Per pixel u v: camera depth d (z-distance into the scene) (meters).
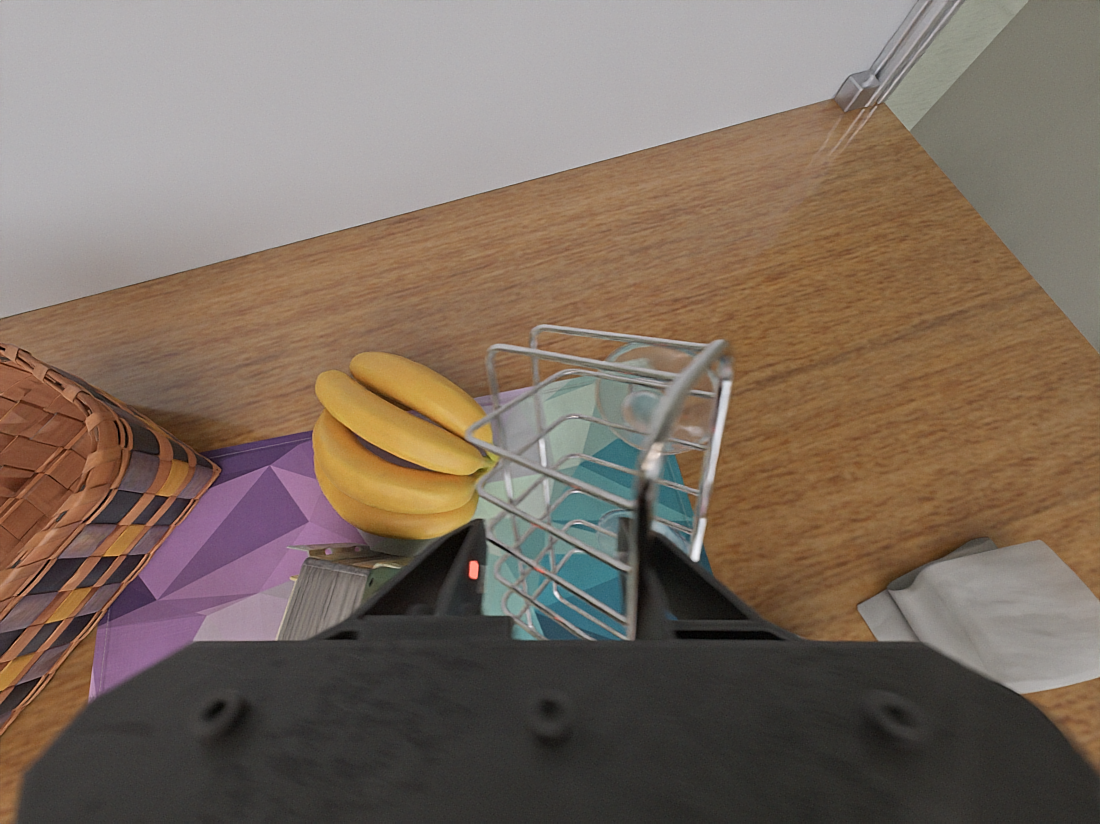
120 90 0.276
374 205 0.420
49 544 0.236
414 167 0.396
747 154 0.466
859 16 0.406
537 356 0.099
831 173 0.457
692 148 0.469
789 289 0.410
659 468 0.070
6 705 0.281
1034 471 0.352
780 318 0.400
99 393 0.307
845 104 0.481
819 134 0.475
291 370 0.384
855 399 0.373
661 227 0.435
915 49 0.432
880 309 0.403
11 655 0.259
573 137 0.423
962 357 0.386
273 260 0.423
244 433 0.365
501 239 0.430
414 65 0.318
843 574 0.327
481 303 0.406
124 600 0.320
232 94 0.297
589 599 0.102
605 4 0.323
